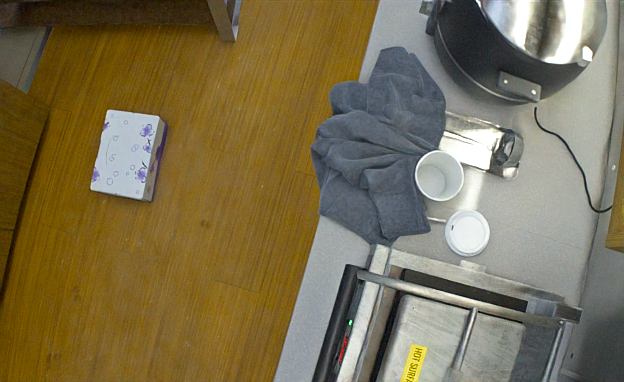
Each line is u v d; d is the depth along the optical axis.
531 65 0.860
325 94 2.082
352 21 2.106
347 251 1.118
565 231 1.122
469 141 1.126
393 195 1.099
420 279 0.964
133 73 2.089
